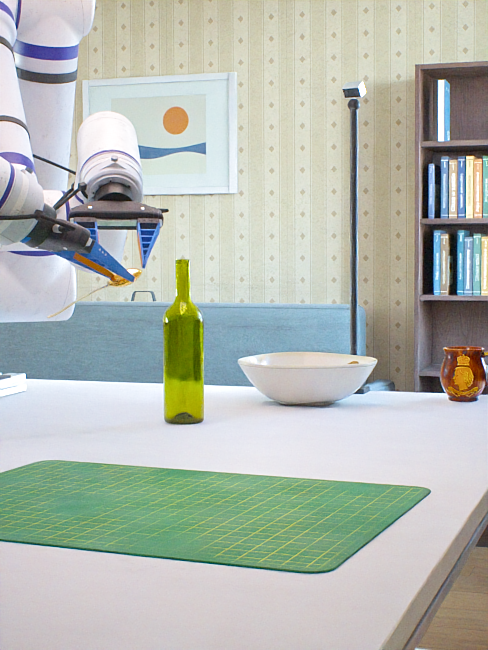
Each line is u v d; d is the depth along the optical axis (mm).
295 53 4894
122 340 4929
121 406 2436
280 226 4962
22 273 2501
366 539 1310
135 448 1927
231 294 5050
